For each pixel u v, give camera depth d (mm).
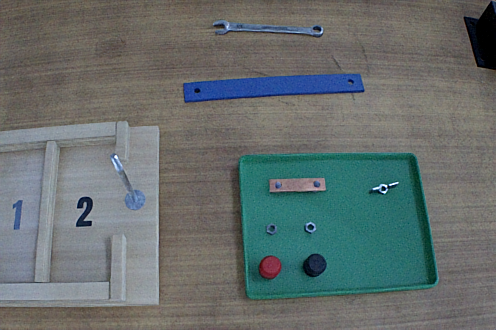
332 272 437
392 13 541
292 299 432
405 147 480
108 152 467
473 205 460
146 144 469
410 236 447
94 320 427
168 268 442
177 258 445
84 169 461
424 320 424
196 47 521
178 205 461
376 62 515
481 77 512
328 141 482
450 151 479
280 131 486
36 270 411
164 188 467
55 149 453
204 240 450
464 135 486
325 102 497
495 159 477
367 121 490
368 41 525
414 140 483
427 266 436
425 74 511
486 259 442
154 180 457
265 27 524
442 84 507
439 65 516
